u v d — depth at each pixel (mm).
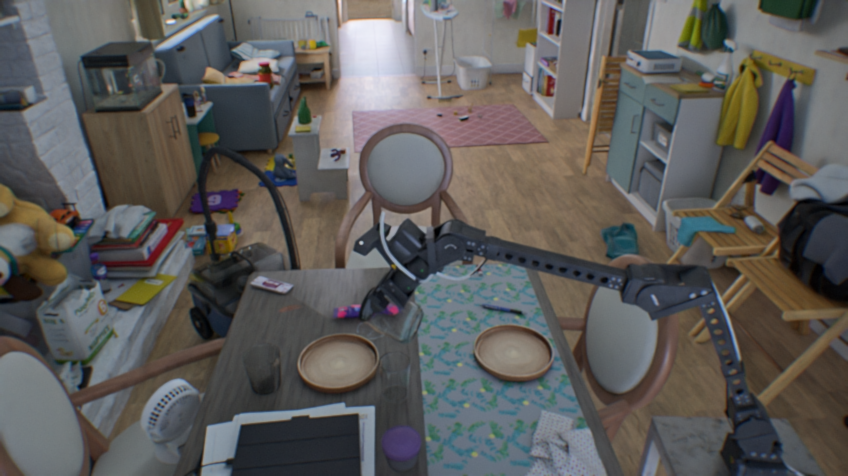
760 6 2764
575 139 5079
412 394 1346
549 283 3085
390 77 7178
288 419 1234
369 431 1222
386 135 2545
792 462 1292
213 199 4007
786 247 2267
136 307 2667
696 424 1393
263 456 1150
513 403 1315
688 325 2751
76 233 2619
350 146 5003
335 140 5145
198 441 1235
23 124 2420
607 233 3470
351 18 11573
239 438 1191
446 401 1324
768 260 2405
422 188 2578
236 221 3780
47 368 1453
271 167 4572
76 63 3423
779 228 2311
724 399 2328
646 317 1417
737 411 1178
